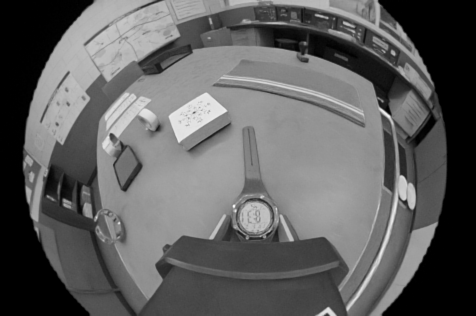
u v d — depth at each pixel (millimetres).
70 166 893
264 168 162
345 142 153
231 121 212
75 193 815
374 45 413
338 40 638
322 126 174
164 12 917
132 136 270
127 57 1069
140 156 224
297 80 239
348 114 171
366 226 92
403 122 551
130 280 602
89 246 634
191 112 198
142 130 268
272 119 198
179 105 275
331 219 114
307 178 144
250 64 311
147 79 530
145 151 226
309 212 125
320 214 121
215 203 153
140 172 203
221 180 166
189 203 159
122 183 189
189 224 145
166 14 974
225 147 189
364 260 409
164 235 142
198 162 186
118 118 377
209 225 141
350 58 846
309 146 163
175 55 660
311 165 150
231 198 152
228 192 157
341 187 127
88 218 821
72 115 710
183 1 929
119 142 257
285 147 170
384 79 688
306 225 119
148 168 203
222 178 167
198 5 1172
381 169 116
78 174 1081
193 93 289
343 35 561
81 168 1128
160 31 1168
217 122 187
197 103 208
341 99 192
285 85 234
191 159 191
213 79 306
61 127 565
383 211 519
